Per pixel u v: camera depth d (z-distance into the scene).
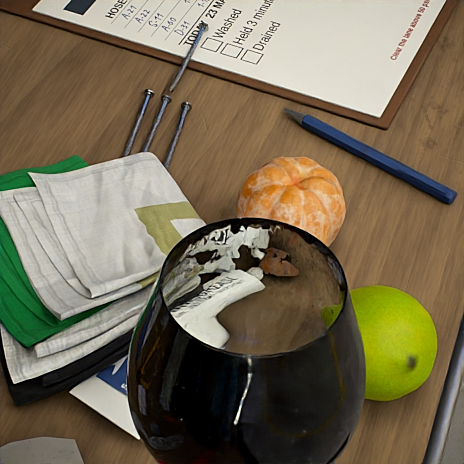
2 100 0.972
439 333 0.839
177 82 0.986
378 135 0.964
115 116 0.965
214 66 1.003
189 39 1.023
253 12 1.050
